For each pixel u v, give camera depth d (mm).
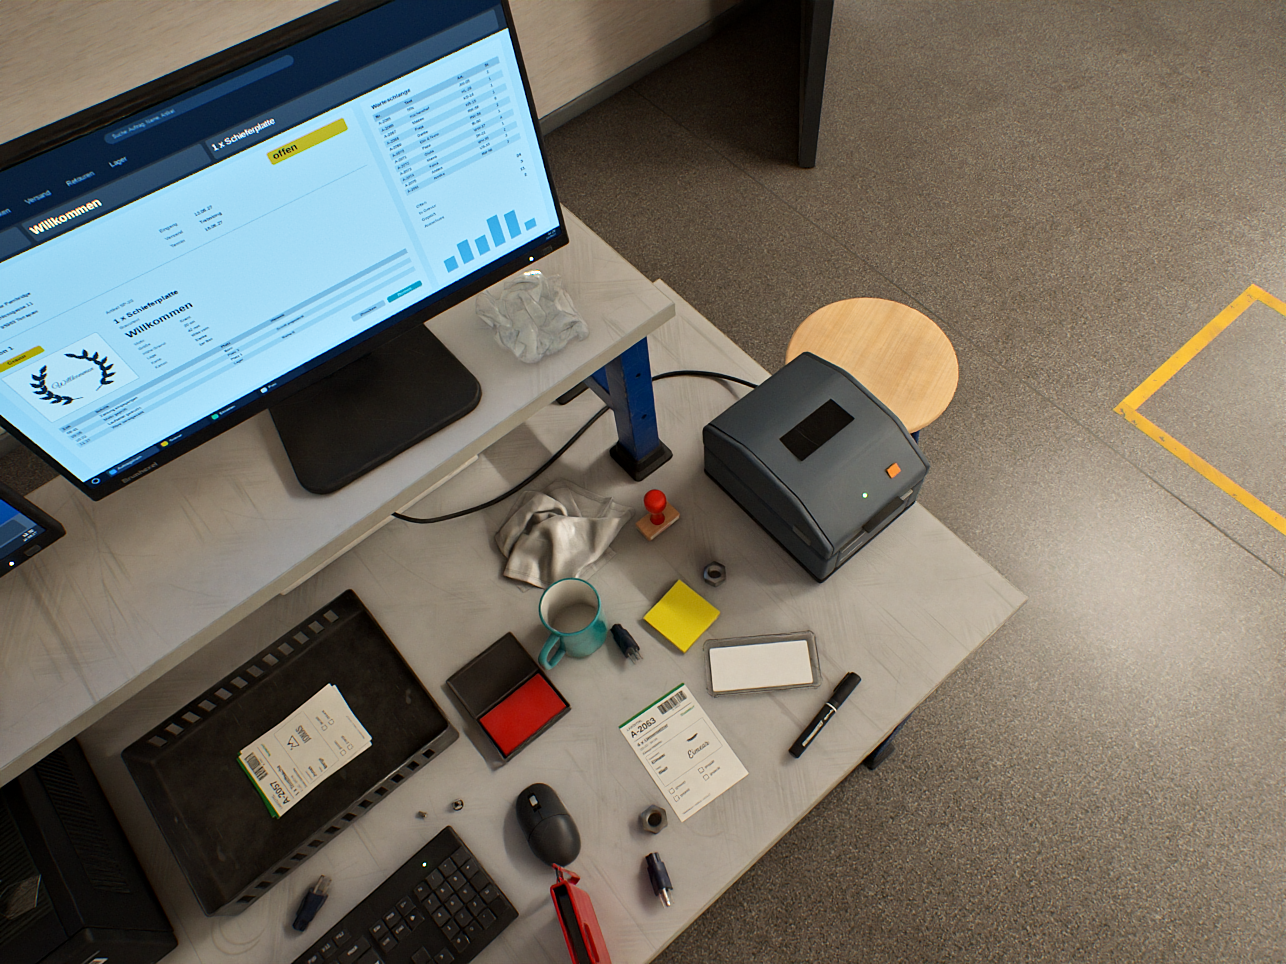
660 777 1159
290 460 981
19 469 2450
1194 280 2572
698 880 1098
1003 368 2456
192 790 1176
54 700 875
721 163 2893
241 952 1084
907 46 3131
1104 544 2192
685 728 1188
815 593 1272
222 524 961
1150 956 1766
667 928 1074
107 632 907
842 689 1187
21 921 948
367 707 1219
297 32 684
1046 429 2357
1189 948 1770
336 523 955
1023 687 2033
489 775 1171
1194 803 1897
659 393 1450
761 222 2760
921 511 1326
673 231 2759
